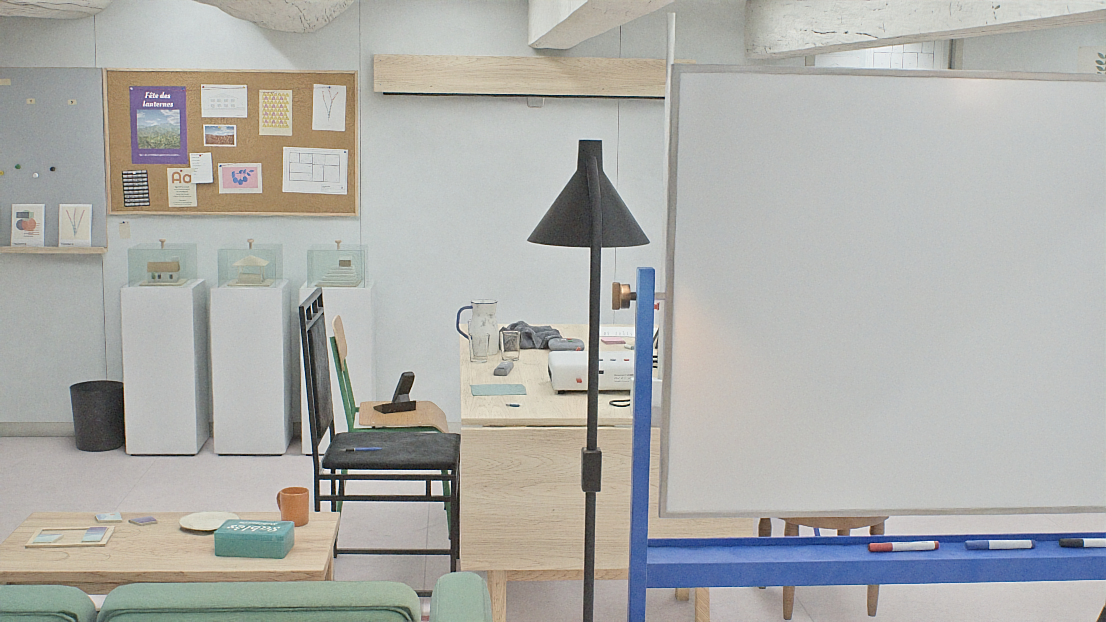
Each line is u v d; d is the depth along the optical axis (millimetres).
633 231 2189
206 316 6303
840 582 2432
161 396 5987
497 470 3767
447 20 6168
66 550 3525
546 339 4796
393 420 4924
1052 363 2371
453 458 4350
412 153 6253
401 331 6383
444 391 6445
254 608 2271
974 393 2369
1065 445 2398
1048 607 4363
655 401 3809
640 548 2363
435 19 6163
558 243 2156
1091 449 2403
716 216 2284
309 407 4233
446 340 6406
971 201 2313
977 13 3456
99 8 5981
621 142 6317
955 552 2478
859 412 2359
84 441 6085
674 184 2267
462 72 6127
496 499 3780
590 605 2211
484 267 6364
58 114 6092
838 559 2433
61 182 6142
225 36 6105
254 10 4885
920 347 2348
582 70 6166
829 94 2265
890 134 2284
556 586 4507
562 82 6168
